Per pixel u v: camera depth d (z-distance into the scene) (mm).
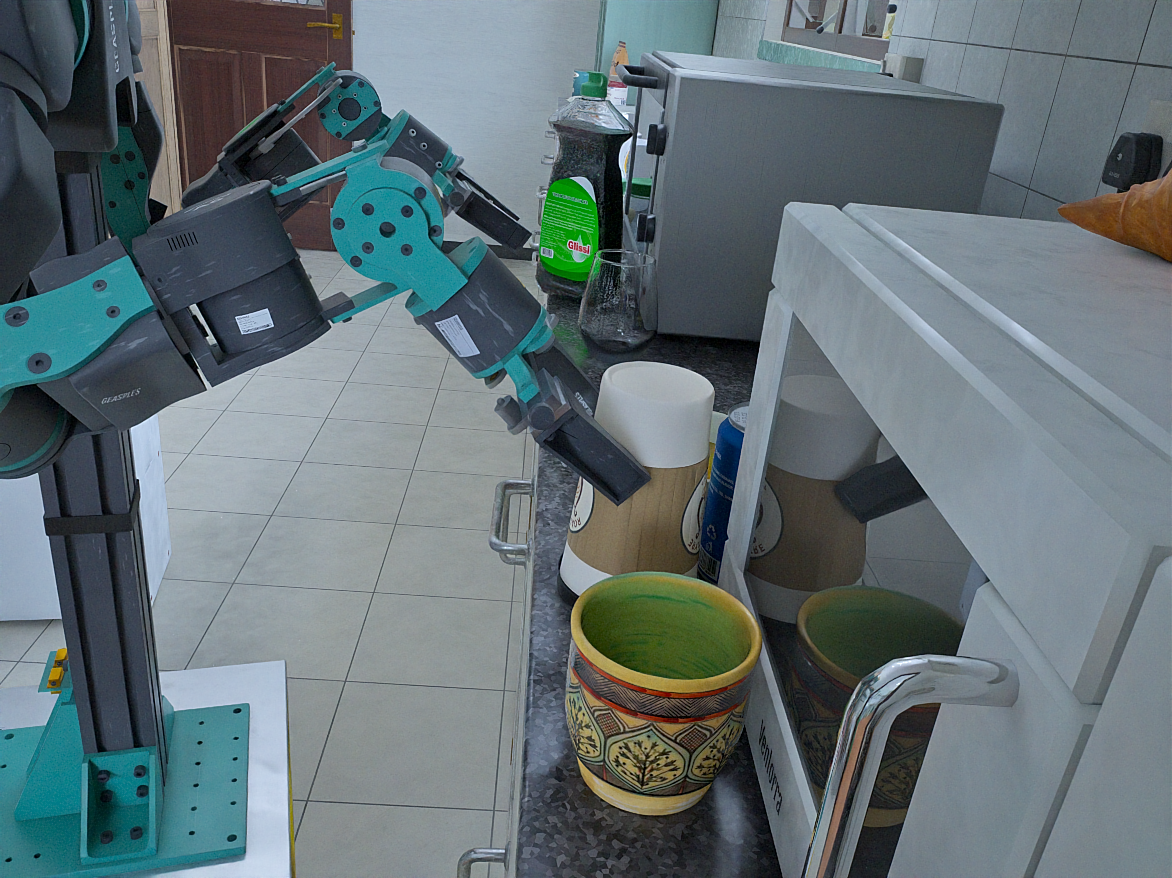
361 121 858
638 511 564
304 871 1431
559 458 507
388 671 1862
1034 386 262
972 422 266
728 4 3382
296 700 1764
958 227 460
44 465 489
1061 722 212
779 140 986
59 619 1912
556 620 594
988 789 242
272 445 2695
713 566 628
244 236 454
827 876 256
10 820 878
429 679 1852
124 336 439
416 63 4429
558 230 1197
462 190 863
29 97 490
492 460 2739
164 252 446
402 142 873
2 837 860
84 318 433
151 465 1949
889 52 1694
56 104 525
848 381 373
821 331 414
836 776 245
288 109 846
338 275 4276
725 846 445
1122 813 189
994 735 241
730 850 443
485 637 1988
